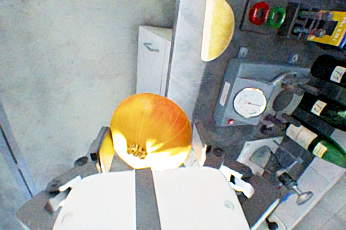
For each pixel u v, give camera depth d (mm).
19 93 1141
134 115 151
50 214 99
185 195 92
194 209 85
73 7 1000
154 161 158
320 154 581
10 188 1503
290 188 616
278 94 501
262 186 115
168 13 1183
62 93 1234
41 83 1156
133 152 152
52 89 1198
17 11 923
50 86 1184
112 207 86
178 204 87
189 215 82
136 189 95
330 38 416
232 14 389
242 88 459
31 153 1395
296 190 602
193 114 542
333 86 656
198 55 444
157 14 1165
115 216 82
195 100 516
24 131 1284
